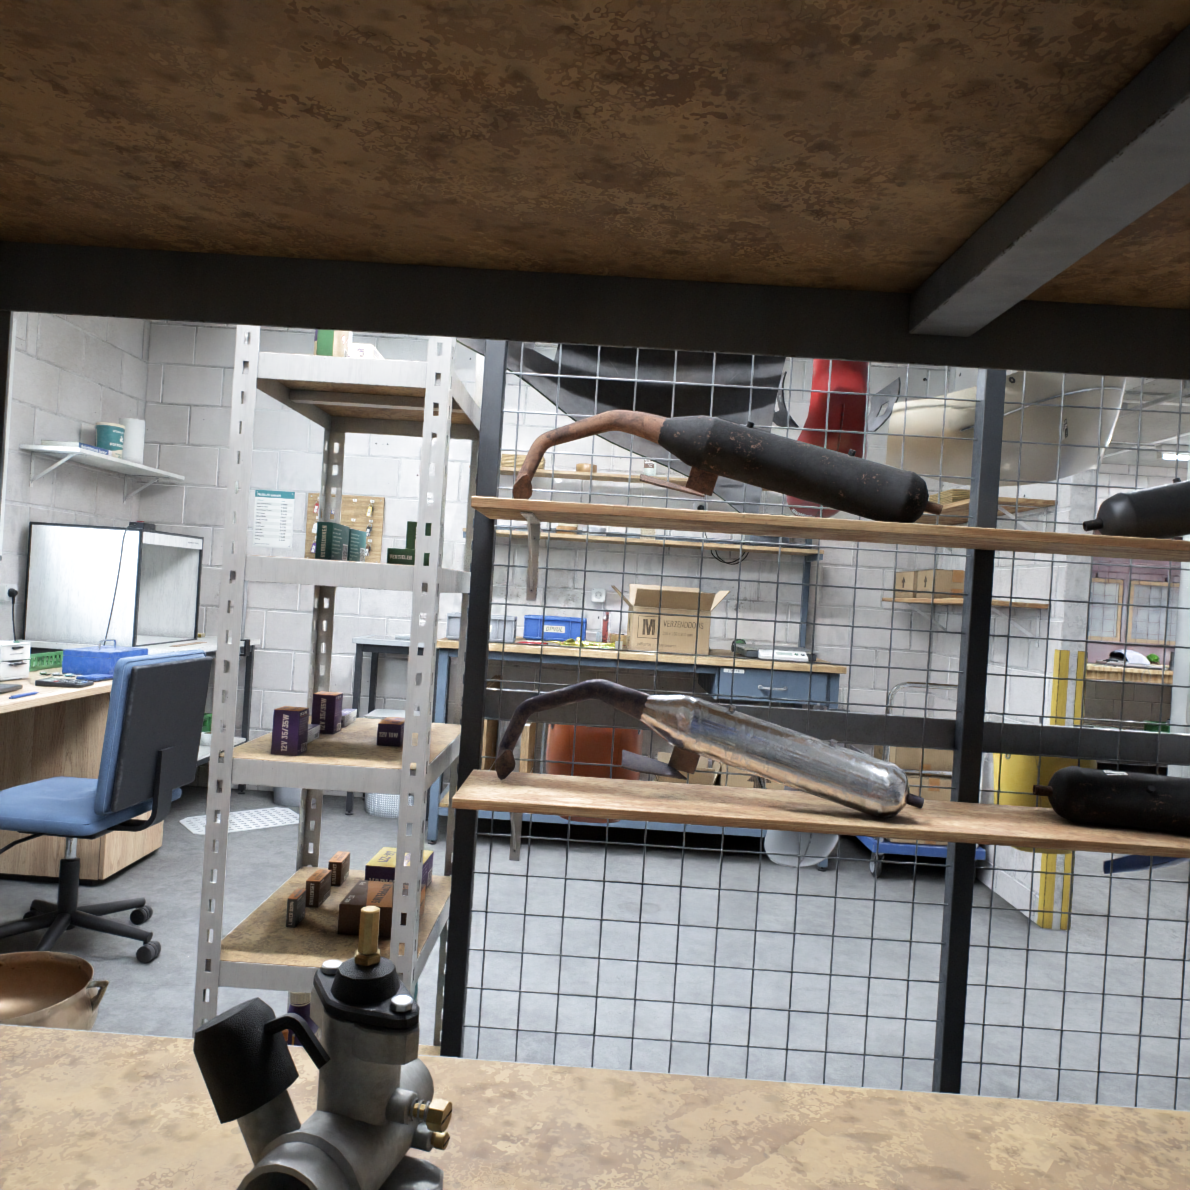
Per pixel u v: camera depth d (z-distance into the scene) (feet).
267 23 0.809
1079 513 10.645
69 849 8.321
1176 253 1.180
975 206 1.082
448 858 6.356
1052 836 4.684
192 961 8.316
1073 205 0.927
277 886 10.442
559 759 5.889
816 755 4.811
